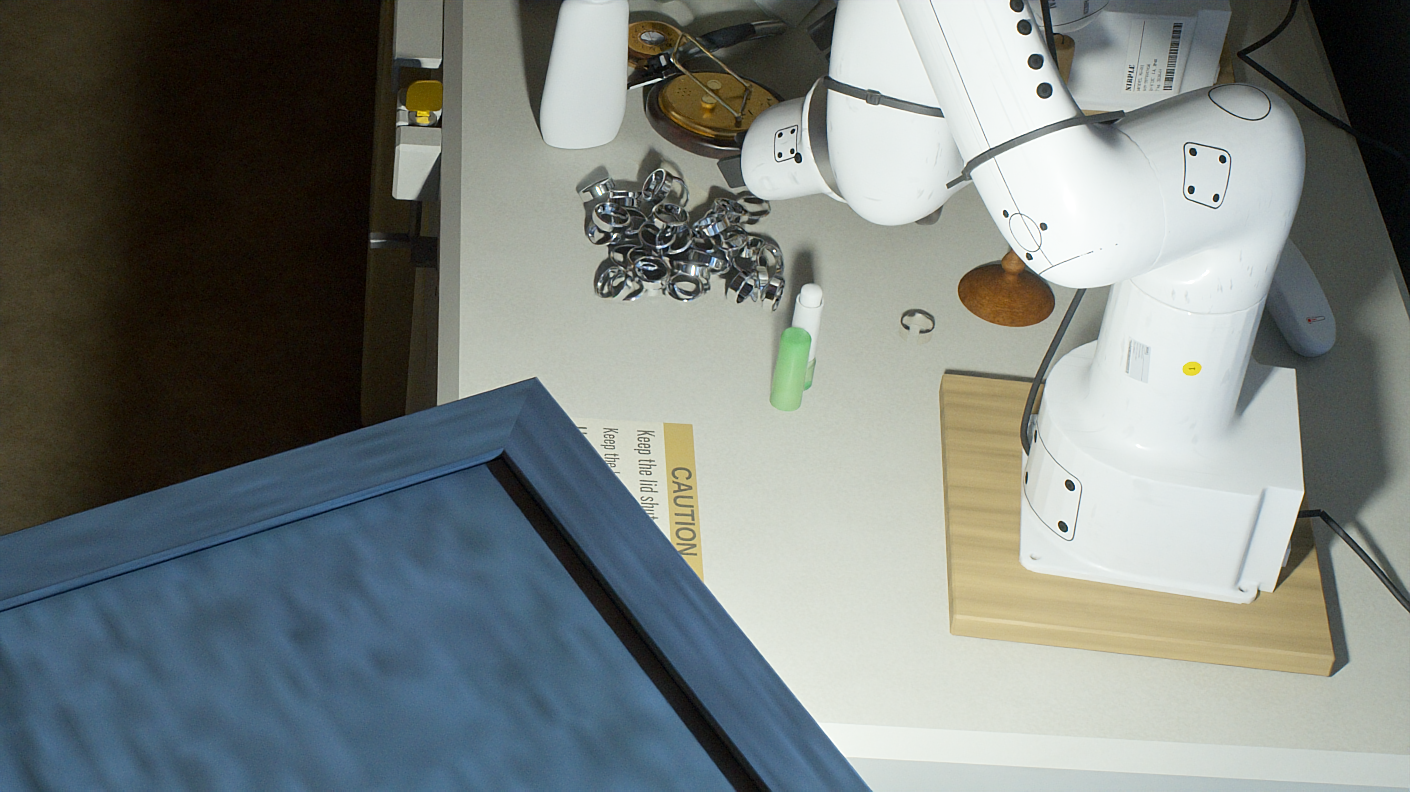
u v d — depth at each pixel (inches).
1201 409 69.09
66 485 122.62
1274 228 66.42
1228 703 69.36
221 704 41.23
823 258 80.43
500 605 42.88
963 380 76.04
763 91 84.24
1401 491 74.93
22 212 135.27
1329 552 73.20
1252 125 65.46
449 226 81.02
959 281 80.03
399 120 84.70
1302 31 89.41
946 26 64.67
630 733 41.24
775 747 41.03
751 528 72.75
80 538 43.25
